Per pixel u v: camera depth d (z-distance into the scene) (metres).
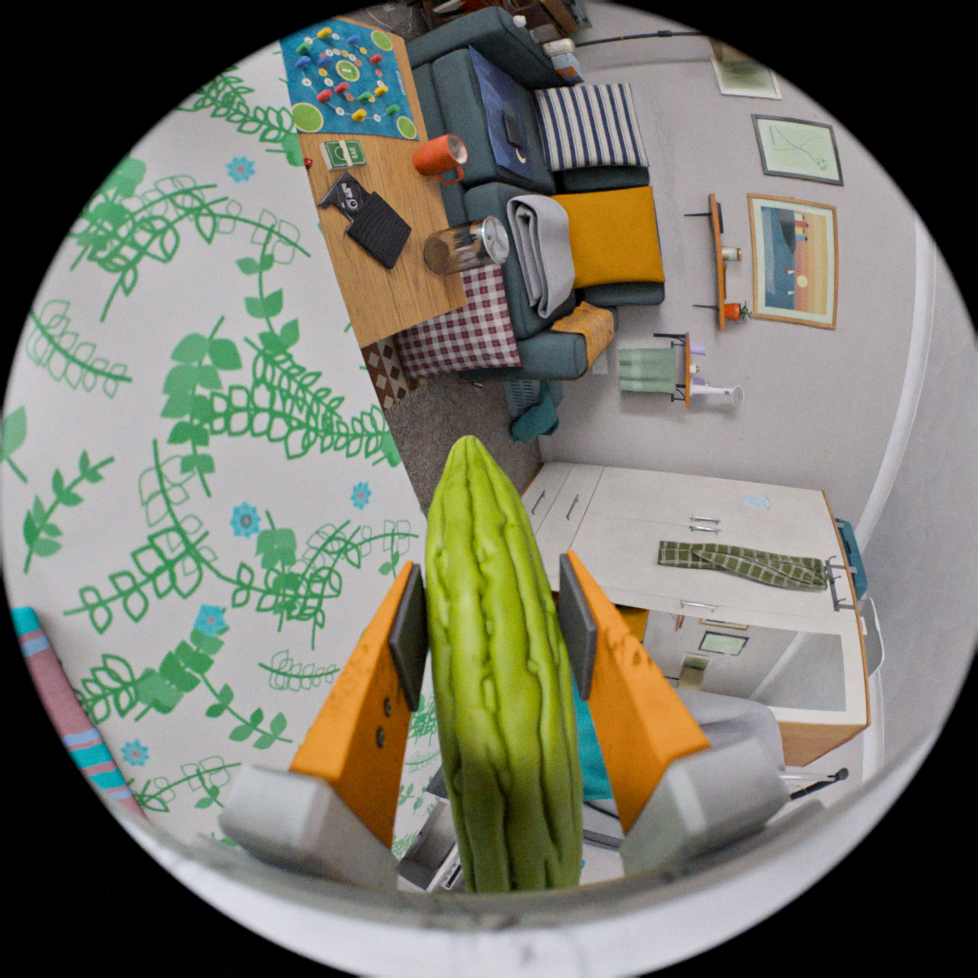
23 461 0.066
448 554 0.093
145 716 0.120
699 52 0.592
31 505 0.071
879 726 0.836
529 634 0.083
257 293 0.175
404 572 0.089
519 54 0.603
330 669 0.264
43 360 0.068
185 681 0.151
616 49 0.744
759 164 0.879
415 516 0.348
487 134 0.733
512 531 0.097
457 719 0.073
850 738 0.692
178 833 0.109
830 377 1.287
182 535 0.157
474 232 0.572
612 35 0.685
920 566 0.903
